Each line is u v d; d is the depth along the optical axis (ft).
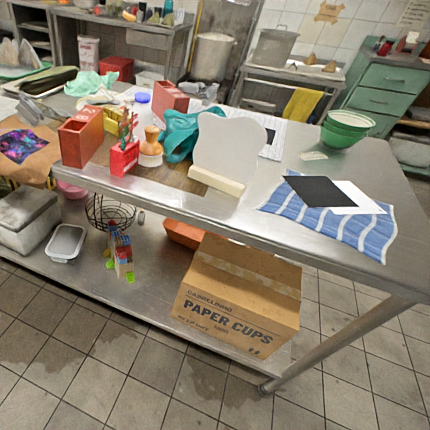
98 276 4.066
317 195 2.331
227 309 3.016
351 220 2.132
